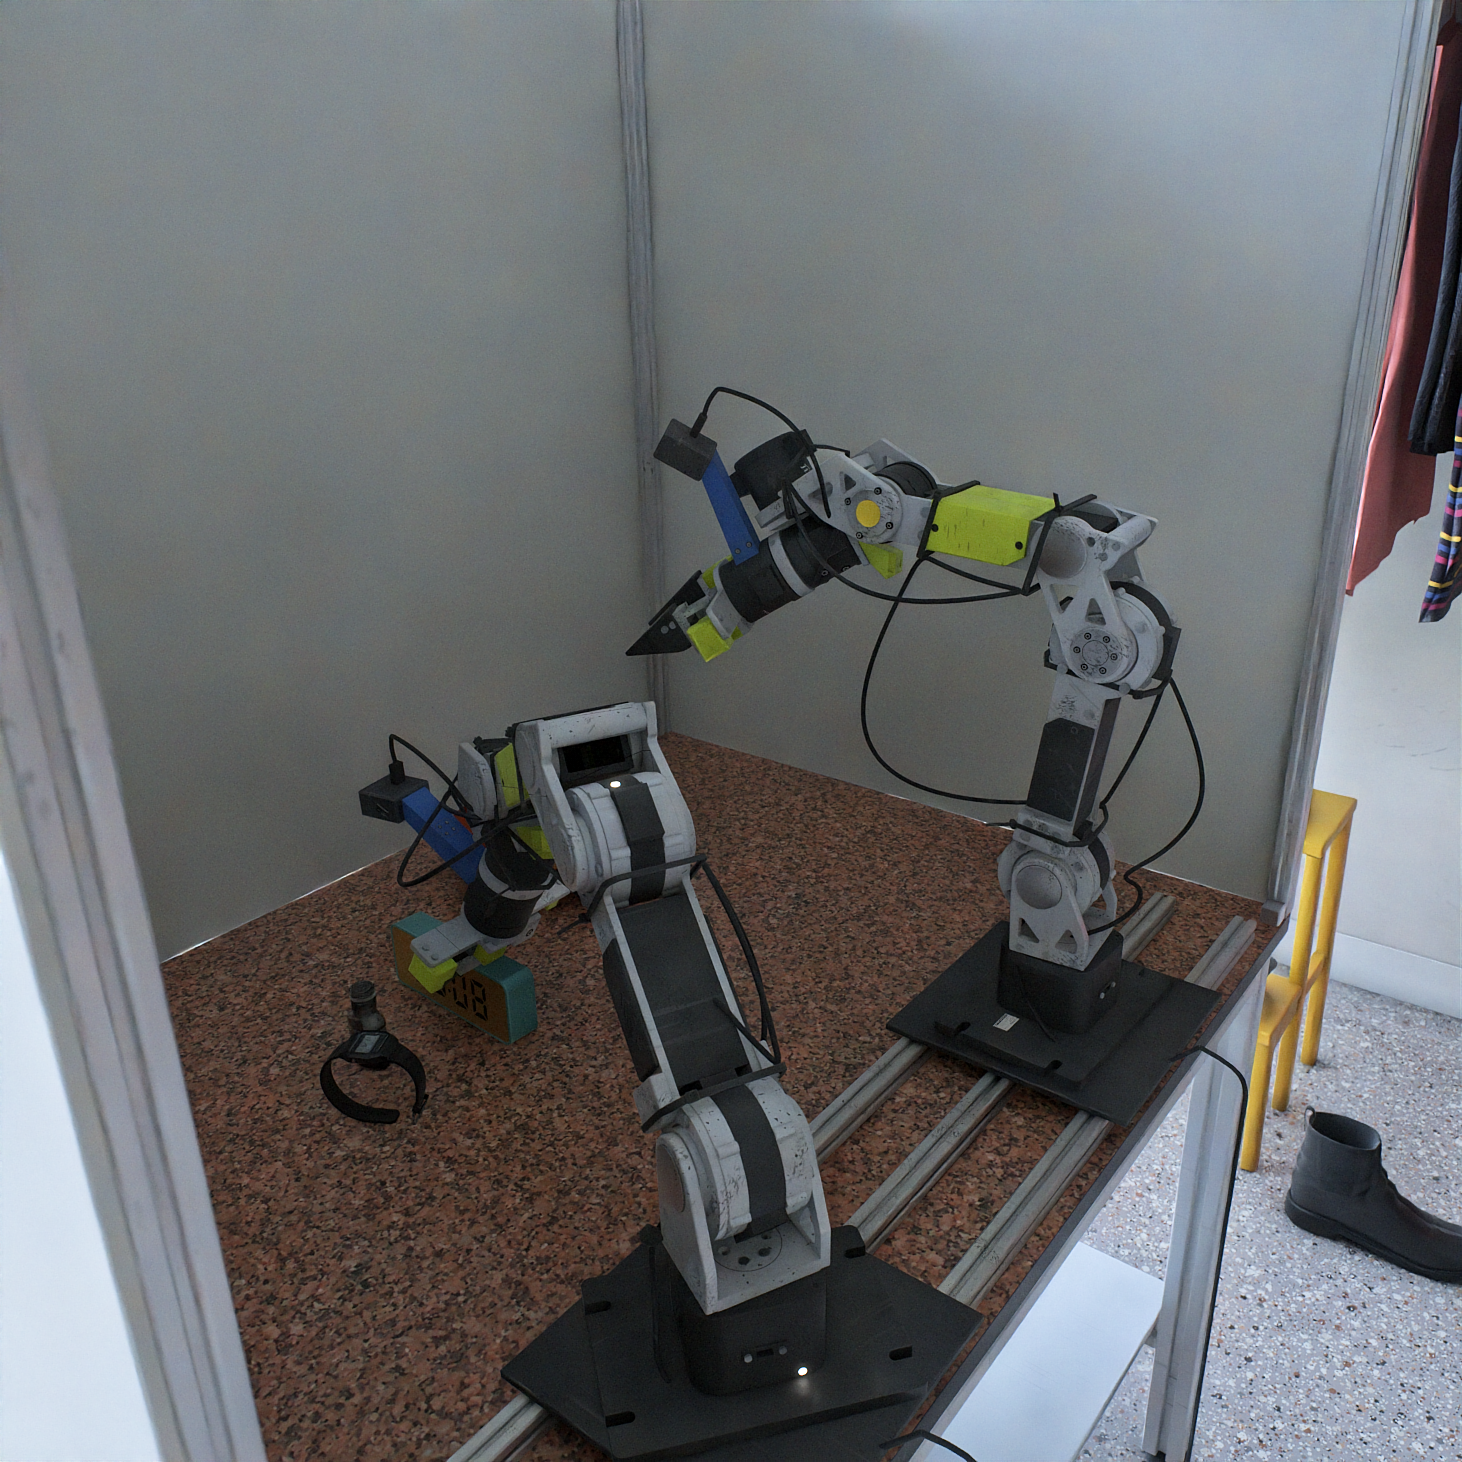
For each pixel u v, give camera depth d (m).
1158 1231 1.866
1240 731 1.235
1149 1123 1.007
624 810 0.761
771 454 1.024
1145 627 0.894
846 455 1.059
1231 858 1.281
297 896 1.319
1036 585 0.945
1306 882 1.930
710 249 1.442
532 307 1.396
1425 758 2.230
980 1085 0.990
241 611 1.198
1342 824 1.975
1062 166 1.175
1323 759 2.337
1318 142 1.044
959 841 1.409
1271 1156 2.006
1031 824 0.987
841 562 1.032
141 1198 0.299
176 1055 0.298
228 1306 0.326
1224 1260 1.813
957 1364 0.778
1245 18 1.049
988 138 1.209
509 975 1.068
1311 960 2.106
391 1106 1.012
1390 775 2.274
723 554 1.567
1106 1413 1.590
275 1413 0.756
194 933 1.233
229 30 1.072
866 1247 0.848
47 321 1.010
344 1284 0.845
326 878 1.343
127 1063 0.293
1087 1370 1.370
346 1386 0.772
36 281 0.997
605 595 1.588
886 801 1.506
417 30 1.211
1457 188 1.506
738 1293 0.704
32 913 0.264
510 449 1.415
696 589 1.125
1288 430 1.125
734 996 0.760
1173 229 1.133
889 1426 0.710
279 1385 0.774
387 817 1.063
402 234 1.247
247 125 1.102
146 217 1.052
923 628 1.422
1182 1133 2.059
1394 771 2.268
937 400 1.326
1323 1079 2.177
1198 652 1.237
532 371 1.415
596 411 1.506
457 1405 0.758
